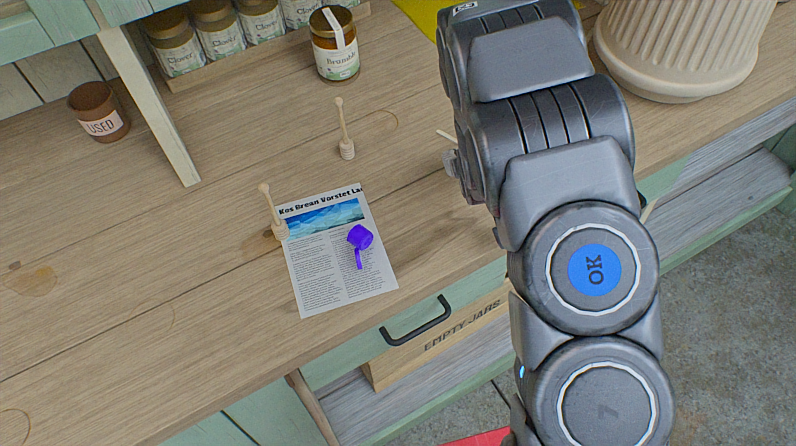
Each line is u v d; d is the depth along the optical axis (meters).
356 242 0.715
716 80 0.796
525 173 0.232
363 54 0.948
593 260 0.222
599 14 0.895
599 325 0.226
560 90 0.242
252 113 0.880
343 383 1.380
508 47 0.257
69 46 0.867
